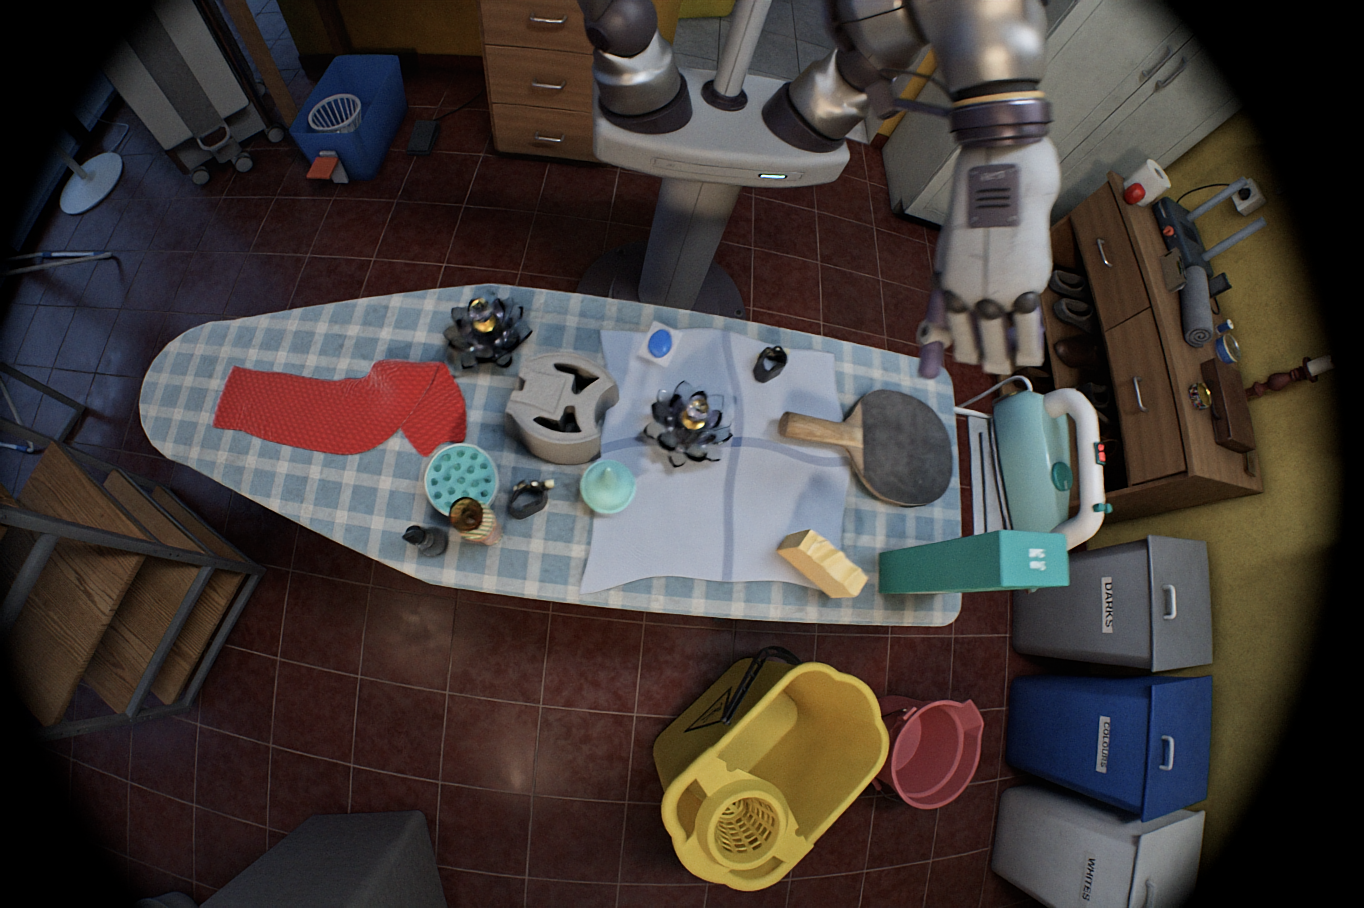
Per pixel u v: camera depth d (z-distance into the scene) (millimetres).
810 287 1746
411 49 1676
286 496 516
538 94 1390
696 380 623
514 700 1292
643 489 581
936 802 1136
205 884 987
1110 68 1017
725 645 1412
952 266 290
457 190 1637
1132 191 1079
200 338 538
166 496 1187
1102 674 1429
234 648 1188
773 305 1702
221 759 1100
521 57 1256
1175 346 1005
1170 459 990
